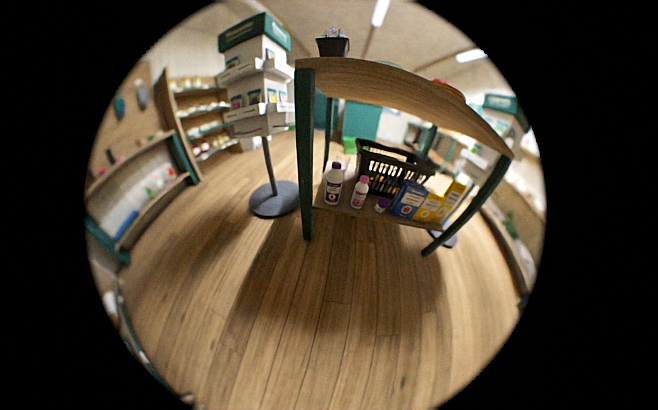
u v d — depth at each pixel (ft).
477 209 0.793
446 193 1.150
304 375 0.675
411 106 1.014
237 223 2.428
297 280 1.686
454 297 1.085
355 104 4.815
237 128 1.542
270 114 1.419
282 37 0.647
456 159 4.881
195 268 1.548
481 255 1.485
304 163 1.139
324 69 0.535
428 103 0.613
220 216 2.551
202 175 4.372
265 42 0.566
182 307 0.959
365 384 0.500
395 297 1.408
